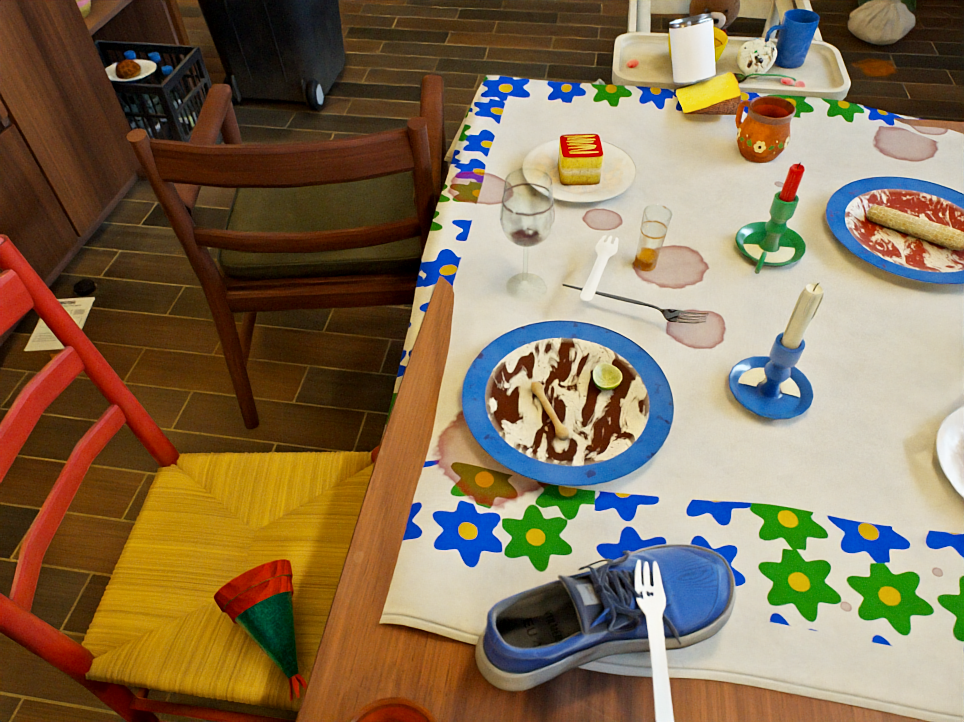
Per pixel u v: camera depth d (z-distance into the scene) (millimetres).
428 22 3464
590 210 1205
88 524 1690
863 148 1308
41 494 1747
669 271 1099
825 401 927
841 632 730
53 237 2160
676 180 1257
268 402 1923
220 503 1216
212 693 1007
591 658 692
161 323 2131
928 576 768
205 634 1059
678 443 888
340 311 2149
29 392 974
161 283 2250
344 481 1236
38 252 2107
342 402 1917
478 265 1111
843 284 1072
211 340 2080
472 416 893
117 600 1096
